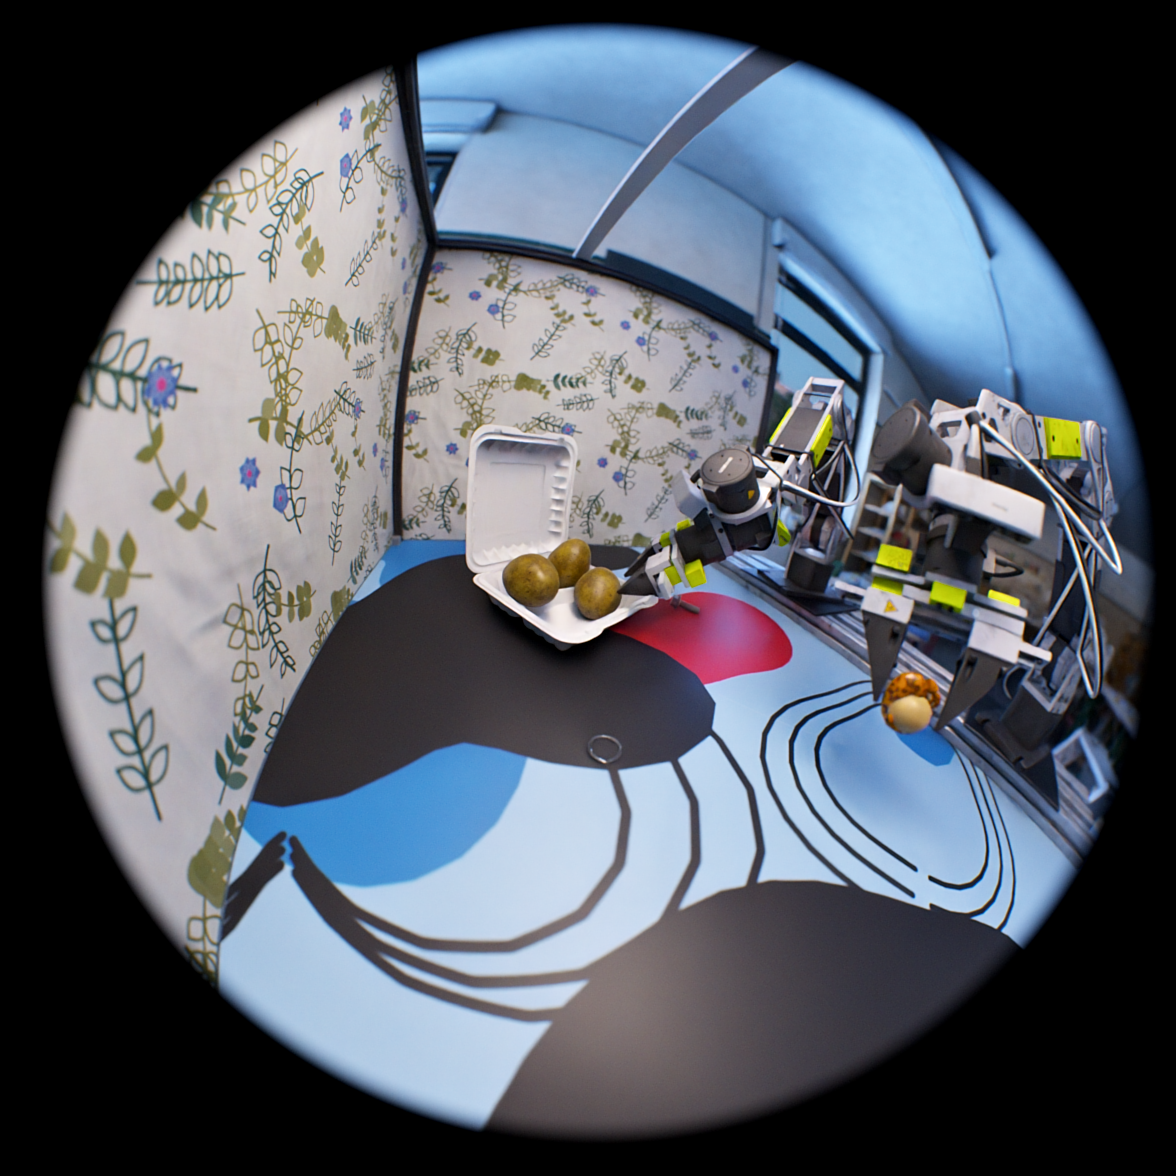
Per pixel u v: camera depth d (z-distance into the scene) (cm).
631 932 11.7
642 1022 6.1
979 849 9.6
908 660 39.4
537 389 61.3
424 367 50.8
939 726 13.0
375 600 40.4
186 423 6.6
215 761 8.7
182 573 8.3
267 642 17.8
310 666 25.3
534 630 40.2
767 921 11.6
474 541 46.4
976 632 12.0
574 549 49.2
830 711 32.8
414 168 14.6
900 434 15.9
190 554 9.0
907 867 12.1
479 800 19.0
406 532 64.5
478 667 32.9
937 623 15.6
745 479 29.2
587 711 29.9
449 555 60.9
